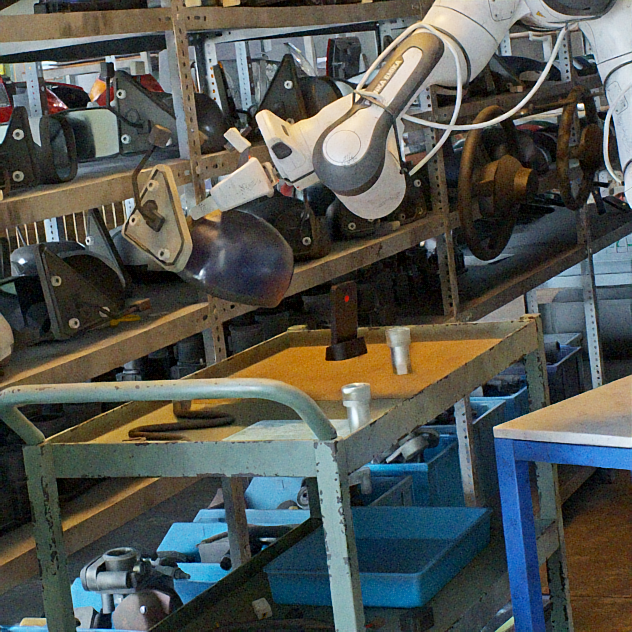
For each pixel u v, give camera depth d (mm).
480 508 2909
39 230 11190
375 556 2898
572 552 4542
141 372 3453
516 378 5101
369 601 2635
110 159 3510
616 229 5429
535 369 2872
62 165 2761
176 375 3405
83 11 2827
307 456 2149
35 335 2615
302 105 3408
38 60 3614
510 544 2554
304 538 2856
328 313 3658
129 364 3466
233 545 3038
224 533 3740
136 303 2765
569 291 6827
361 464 2167
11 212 2435
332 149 2310
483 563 2796
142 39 4014
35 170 2621
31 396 2184
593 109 4974
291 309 3805
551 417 2558
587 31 2466
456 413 4115
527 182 4097
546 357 5450
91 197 2630
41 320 2750
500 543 2896
